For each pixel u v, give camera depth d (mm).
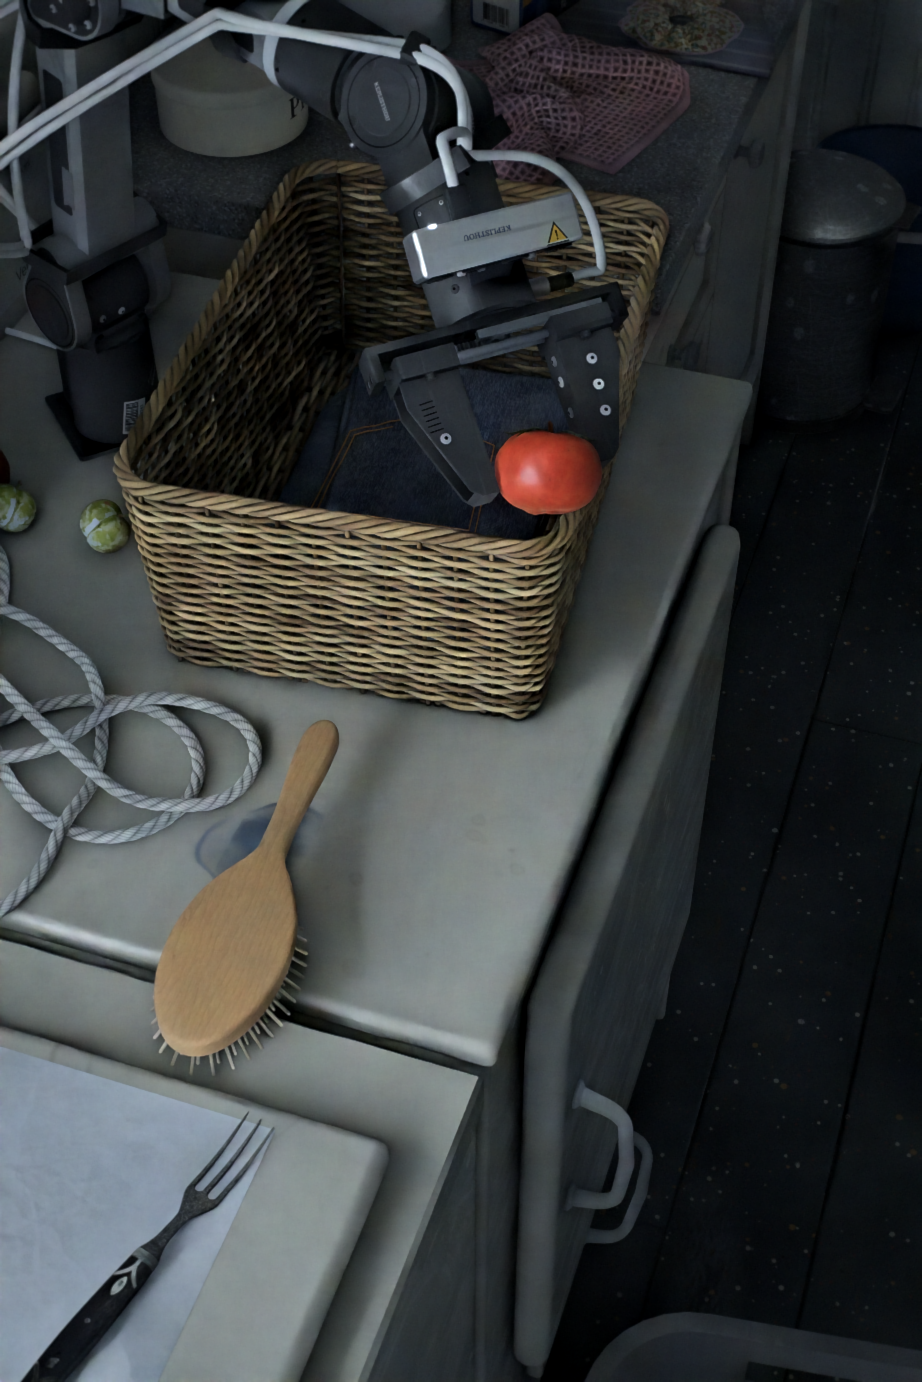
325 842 1165
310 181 1433
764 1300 1922
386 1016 1074
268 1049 1057
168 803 1166
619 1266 1950
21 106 1514
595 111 1831
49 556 1359
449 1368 1173
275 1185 969
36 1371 889
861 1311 1914
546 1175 1305
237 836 1169
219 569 1189
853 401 2946
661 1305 1918
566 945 1201
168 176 1750
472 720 1240
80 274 1323
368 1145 986
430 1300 1048
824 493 2852
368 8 1867
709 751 1653
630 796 1293
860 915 2276
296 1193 966
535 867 1151
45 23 1165
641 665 1279
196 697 1241
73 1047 1034
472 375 1448
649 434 1460
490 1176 1231
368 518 1127
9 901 1122
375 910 1127
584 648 1289
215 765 1212
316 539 1146
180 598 1221
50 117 1067
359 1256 967
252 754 1207
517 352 1495
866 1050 2138
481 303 997
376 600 1176
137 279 1374
